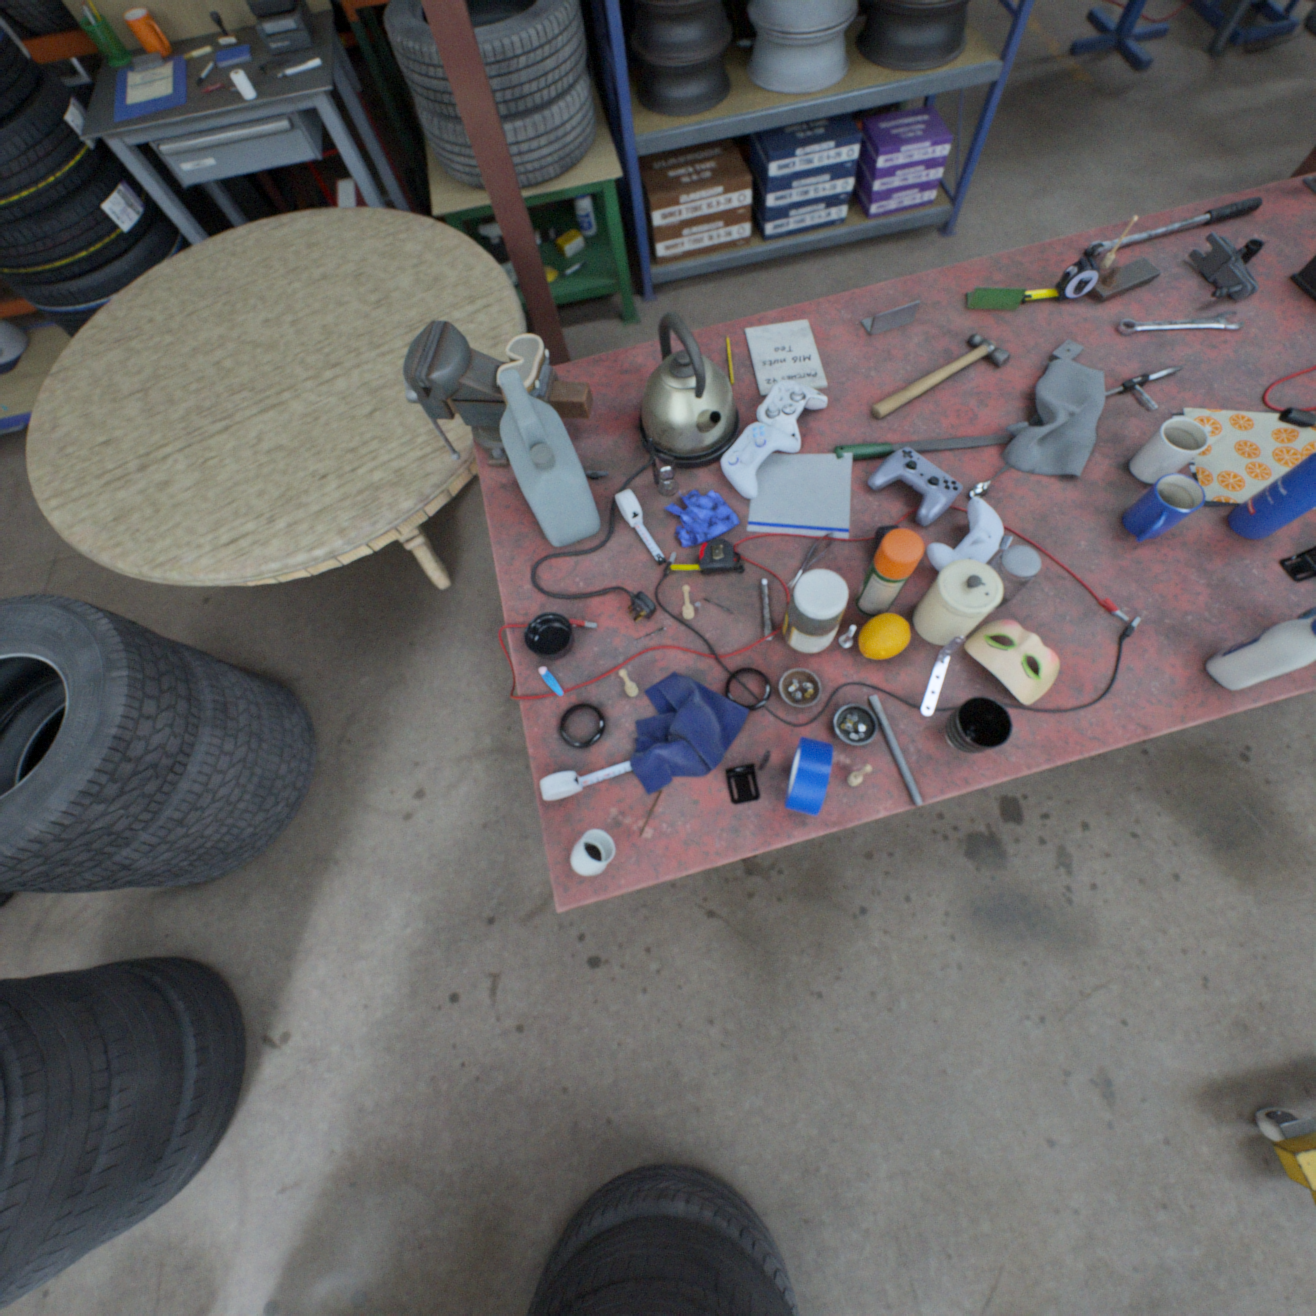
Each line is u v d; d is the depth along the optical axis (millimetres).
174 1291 1445
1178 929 1598
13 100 1697
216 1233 1483
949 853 1708
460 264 1739
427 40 1708
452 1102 1556
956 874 1686
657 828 939
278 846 1841
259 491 1460
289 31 1844
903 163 2412
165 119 1778
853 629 977
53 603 1398
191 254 1841
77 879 1391
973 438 1179
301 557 1382
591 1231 1279
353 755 1938
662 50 1976
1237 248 1341
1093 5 3346
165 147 1842
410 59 1770
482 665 2031
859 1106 1496
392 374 1585
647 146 2122
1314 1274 1327
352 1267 1441
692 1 1848
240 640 2131
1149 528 1010
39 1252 1126
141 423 1576
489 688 1997
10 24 1986
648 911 1701
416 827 1836
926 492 1093
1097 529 1091
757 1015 1586
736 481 1148
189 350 1673
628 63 2383
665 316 1039
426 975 1675
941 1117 1477
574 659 1060
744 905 1691
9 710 1500
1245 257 1308
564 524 1087
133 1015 1388
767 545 1124
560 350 2344
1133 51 3086
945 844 1718
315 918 1753
